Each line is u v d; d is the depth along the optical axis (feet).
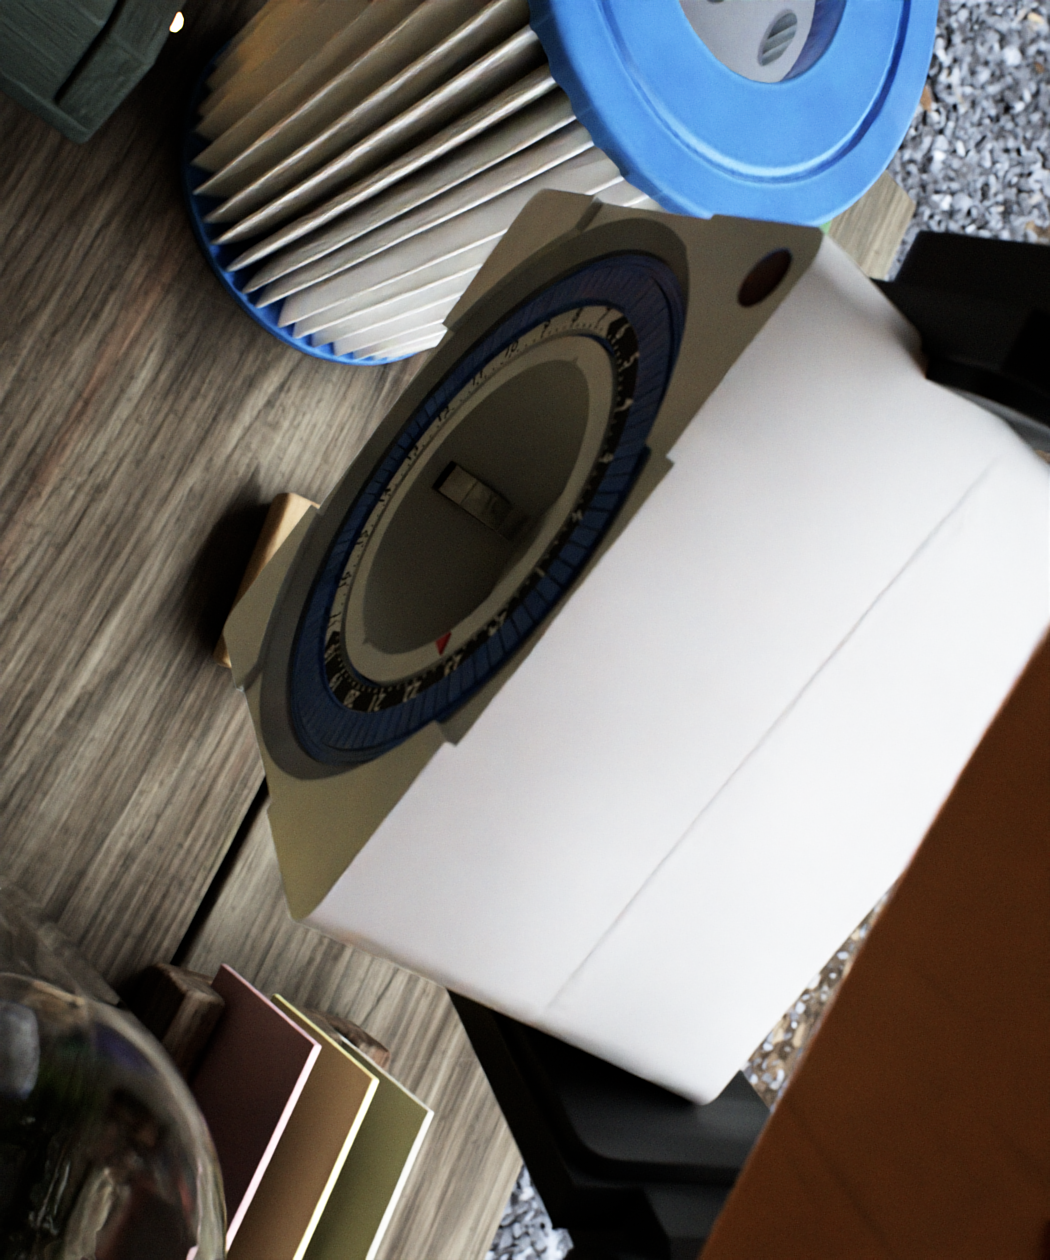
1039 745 0.227
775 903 0.401
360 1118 1.110
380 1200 1.144
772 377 0.325
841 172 0.861
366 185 0.982
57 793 1.228
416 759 0.342
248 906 1.346
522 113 0.873
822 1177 0.245
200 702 1.301
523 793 0.350
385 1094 1.212
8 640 1.195
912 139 5.782
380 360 1.371
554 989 0.383
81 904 1.248
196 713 1.299
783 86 0.825
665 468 0.328
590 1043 0.398
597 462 0.378
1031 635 0.392
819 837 0.396
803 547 0.350
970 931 0.229
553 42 0.736
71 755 1.233
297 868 0.365
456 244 0.971
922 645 0.379
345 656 0.461
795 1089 0.257
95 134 1.217
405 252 1.056
